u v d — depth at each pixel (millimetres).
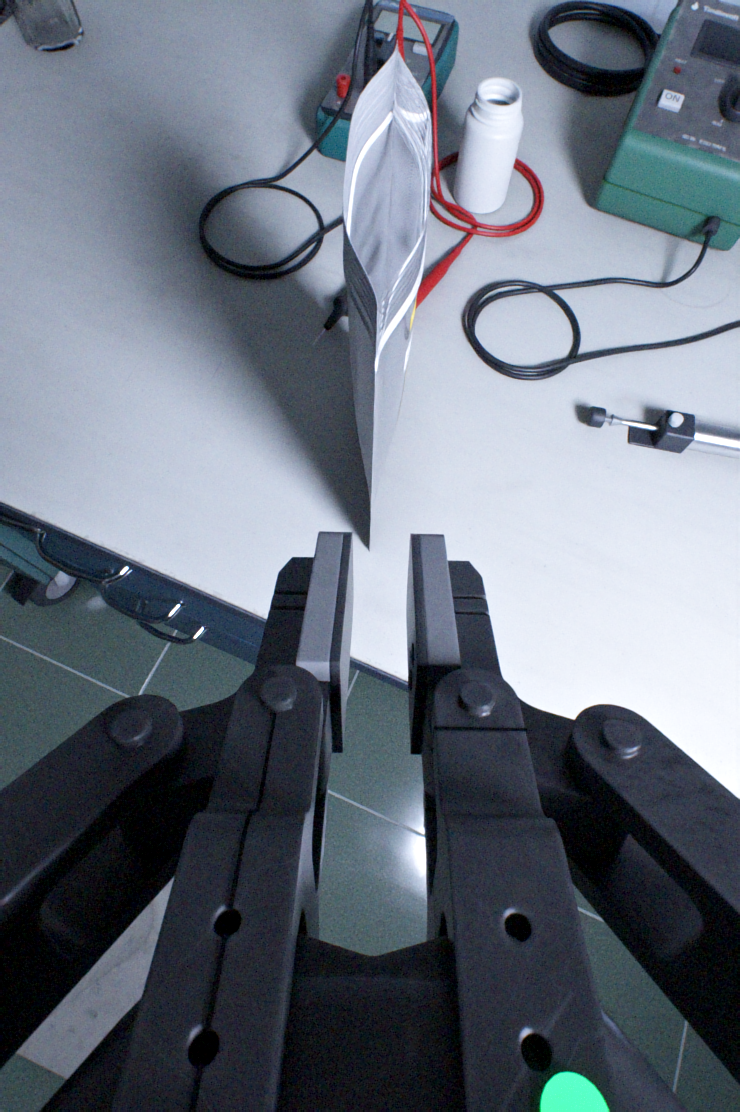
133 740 74
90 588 1306
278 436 432
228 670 1255
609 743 75
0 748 1180
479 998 50
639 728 79
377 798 1178
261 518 408
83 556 808
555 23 622
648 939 76
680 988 72
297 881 58
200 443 427
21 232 492
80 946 73
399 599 392
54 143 532
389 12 555
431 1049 52
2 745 1182
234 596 387
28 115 543
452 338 472
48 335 456
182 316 468
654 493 429
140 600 940
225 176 526
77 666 1244
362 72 523
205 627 928
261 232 504
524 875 58
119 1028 54
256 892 56
